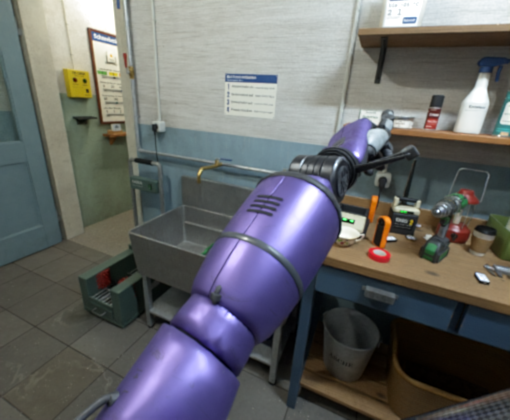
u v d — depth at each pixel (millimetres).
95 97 2600
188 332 250
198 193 1688
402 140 1184
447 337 1259
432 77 1077
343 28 1148
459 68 1036
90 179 2716
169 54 1518
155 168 1815
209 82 1471
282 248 292
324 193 348
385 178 1197
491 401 87
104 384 1288
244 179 1564
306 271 310
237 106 1445
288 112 1347
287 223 308
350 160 479
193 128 1600
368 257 921
